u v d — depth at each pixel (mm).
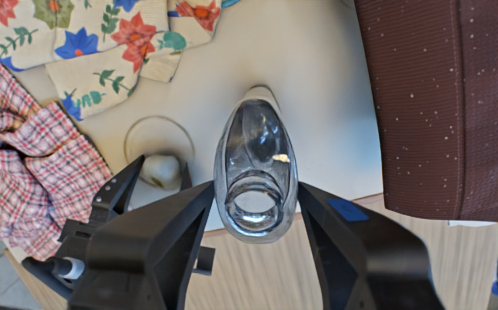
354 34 248
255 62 269
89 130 315
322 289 104
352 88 267
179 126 301
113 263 72
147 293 72
